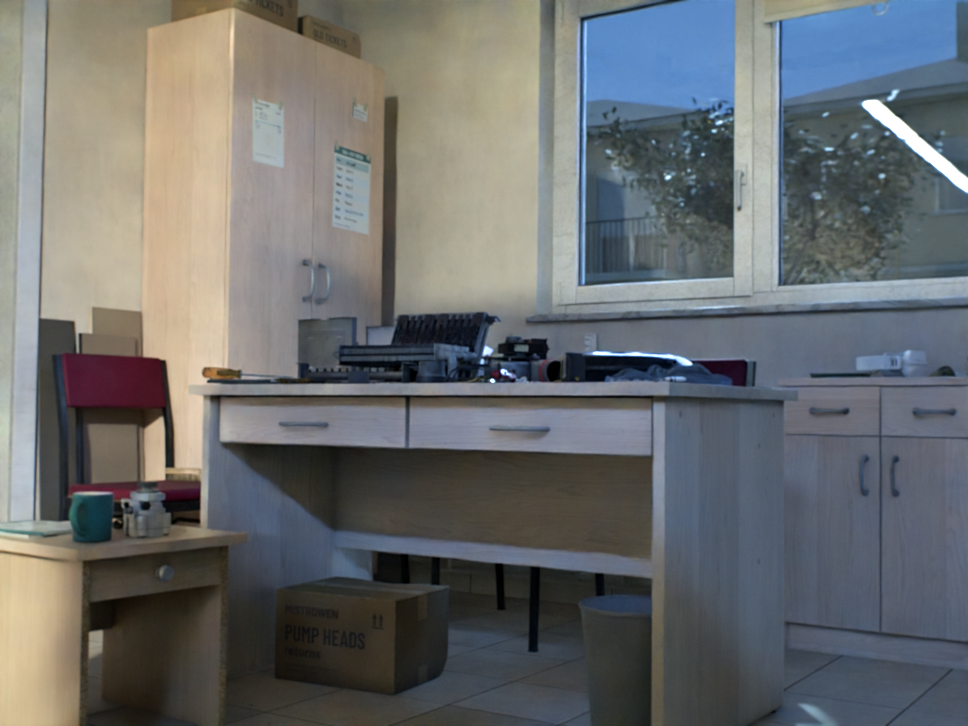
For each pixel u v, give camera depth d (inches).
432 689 113.78
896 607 128.35
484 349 130.39
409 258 183.92
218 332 148.76
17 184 140.99
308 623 115.79
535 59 172.49
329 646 114.53
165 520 96.32
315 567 128.48
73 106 148.43
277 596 117.67
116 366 146.31
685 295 162.01
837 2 150.62
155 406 150.15
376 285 173.42
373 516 127.97
